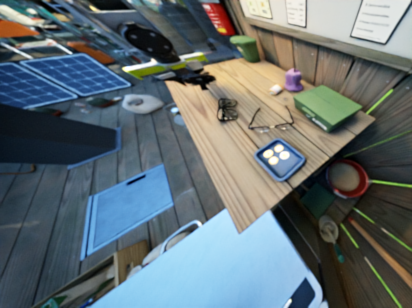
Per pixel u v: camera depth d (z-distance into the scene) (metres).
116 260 0.597
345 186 0.831
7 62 1.288
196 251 0.385
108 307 0.314
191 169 1.019
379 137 0.558
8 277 0.623
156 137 1.224
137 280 0.344
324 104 0.383
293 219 0.587
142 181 0.949
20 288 0.602
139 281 0.343
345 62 0.410
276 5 0.430
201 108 0.458
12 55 2.438
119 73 2.076
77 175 0.961
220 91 0.537
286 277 0.355
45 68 1.411
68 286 0.559
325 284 0.376
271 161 0.318
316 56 0.486
